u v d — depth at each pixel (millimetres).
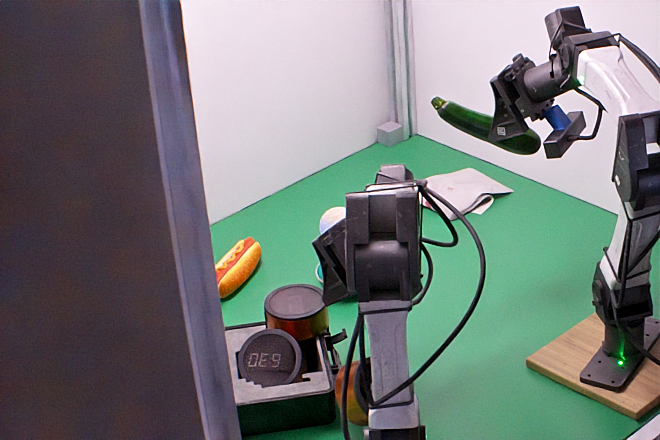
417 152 2960
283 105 2754
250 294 2521
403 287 1837
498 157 2897
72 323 1597
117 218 1418
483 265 1927
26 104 1452
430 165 2913
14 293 1677
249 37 2623
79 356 1622
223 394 1492
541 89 2296
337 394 2170
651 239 2174
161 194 1339
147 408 1557
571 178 2788
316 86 2804
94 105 1355
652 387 2271
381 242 1843
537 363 2324
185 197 1367
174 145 1321
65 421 1735
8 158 1534
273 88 2718
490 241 2668
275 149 2781
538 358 2336
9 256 1641
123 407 1599
